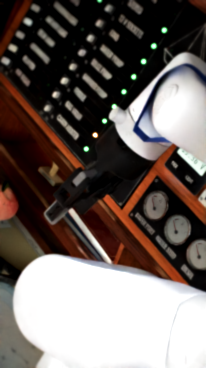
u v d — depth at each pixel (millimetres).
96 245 1297
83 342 535
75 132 1161
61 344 562
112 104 1110
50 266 622
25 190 1358
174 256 1001
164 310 552
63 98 1188
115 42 1119
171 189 1020
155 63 1059
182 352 536
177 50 1032
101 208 1096
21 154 1498
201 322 531
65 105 1183
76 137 1158
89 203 944
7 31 1314
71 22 1193
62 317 564
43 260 643
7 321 1018
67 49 1193
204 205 972
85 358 537
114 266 682
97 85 1137
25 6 1286
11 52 1295
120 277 555
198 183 978
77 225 1341
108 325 525
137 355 537
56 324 571
